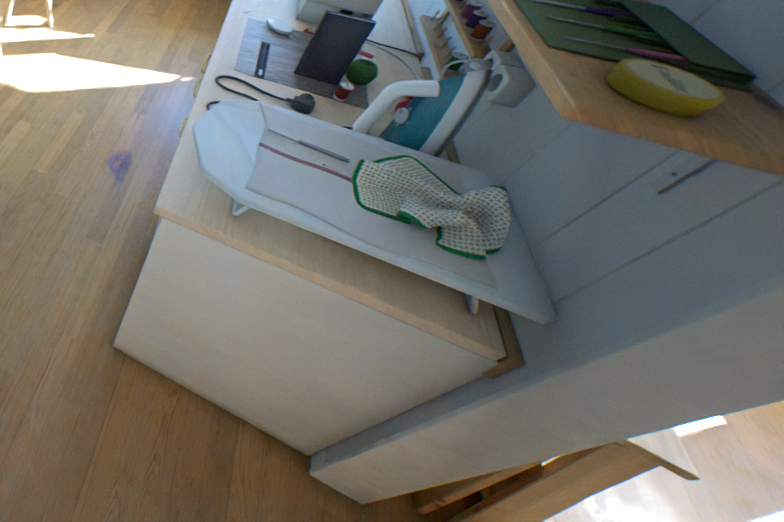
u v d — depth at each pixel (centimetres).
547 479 77.1
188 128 100.7
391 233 70.3
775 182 45.2
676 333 48.2
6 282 143.9
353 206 74.2
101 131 201.0
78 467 108.1
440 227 70.6
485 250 67.8
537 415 64.0
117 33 268.7
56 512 101.7
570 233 65.2
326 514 103.2
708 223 49.4
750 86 49.0
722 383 48.9
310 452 109.6
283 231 80.2
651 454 62.7
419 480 87.6
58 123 204.1
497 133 88.2
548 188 71.7
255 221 81.7
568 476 74.3
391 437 85.1
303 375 92.3
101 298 141.0
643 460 65.3
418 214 69.5
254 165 80.7
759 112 45.4
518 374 65.2
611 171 62.5
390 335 73.9
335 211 73.2
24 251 152.8
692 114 43.9
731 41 53.6
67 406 117.9
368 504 104.9
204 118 90.4
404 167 81.2
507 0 64.1
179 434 114.1
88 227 161.3
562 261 64.8
